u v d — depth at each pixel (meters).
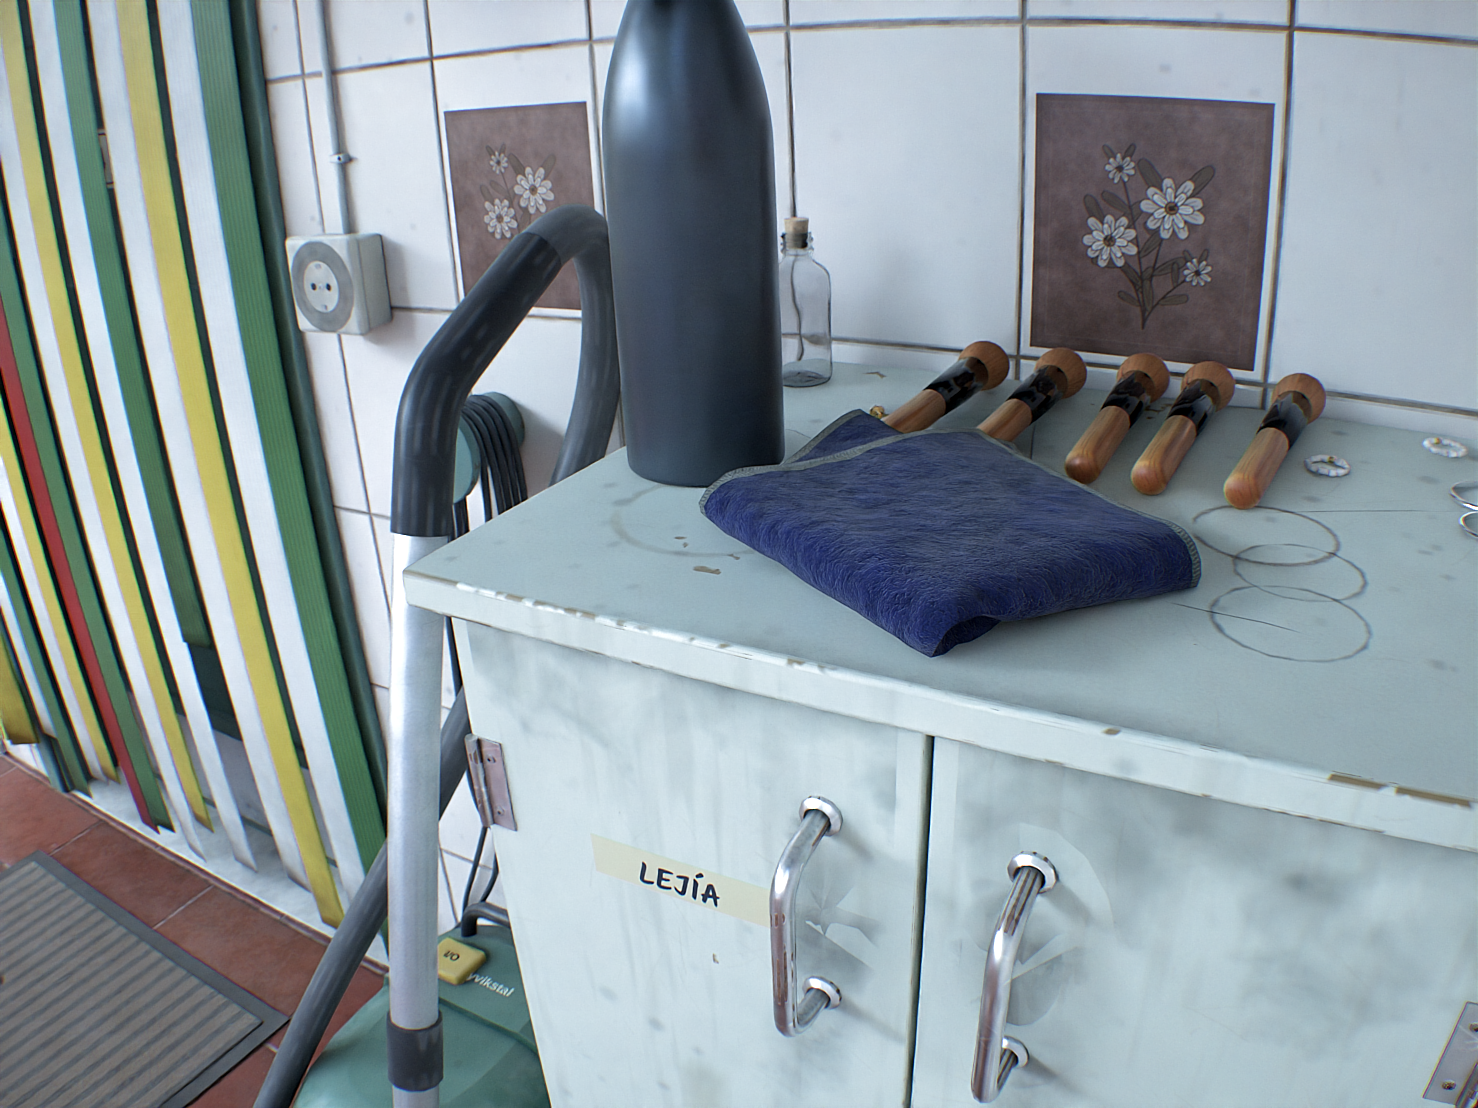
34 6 1.009
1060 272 0.652
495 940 1.131
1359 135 0.537
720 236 0.489
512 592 0.441
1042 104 0.618
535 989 0.566
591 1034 0.558
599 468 0.570
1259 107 0.559
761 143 0.487
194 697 1.341
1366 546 0.440
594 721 0.460
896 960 0.429
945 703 0.357
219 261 0.999
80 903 1.489
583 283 0.772
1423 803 0.288
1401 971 0.322
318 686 1.166
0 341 1.280
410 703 0.650
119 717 1.474
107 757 1.557
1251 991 0.354
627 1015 0.535
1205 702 0.342
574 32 0.746
